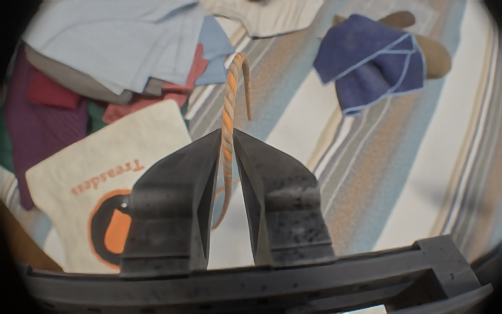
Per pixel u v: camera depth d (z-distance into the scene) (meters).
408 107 0.502
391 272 0.064
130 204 0.068
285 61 0.519
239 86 0.505
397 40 0.460
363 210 0.457
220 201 0.457
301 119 0.492
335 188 0.465
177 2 0.468
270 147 0.106
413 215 0.456
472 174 0.474
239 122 0.489
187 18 0.506
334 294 0.066
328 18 0.544
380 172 0.472
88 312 0.056
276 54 0.522
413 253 0.069
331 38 0.477
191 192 0.071
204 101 0.498
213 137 0.121
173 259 0.062
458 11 0.565
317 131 0.488
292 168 0.085
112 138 0.427
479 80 0.522
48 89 0.411
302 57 0.521
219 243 0.442
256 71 0.513
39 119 0.428
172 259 0.062
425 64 0.476
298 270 0.063
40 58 0.362
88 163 0.415
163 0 0.459
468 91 0.514
